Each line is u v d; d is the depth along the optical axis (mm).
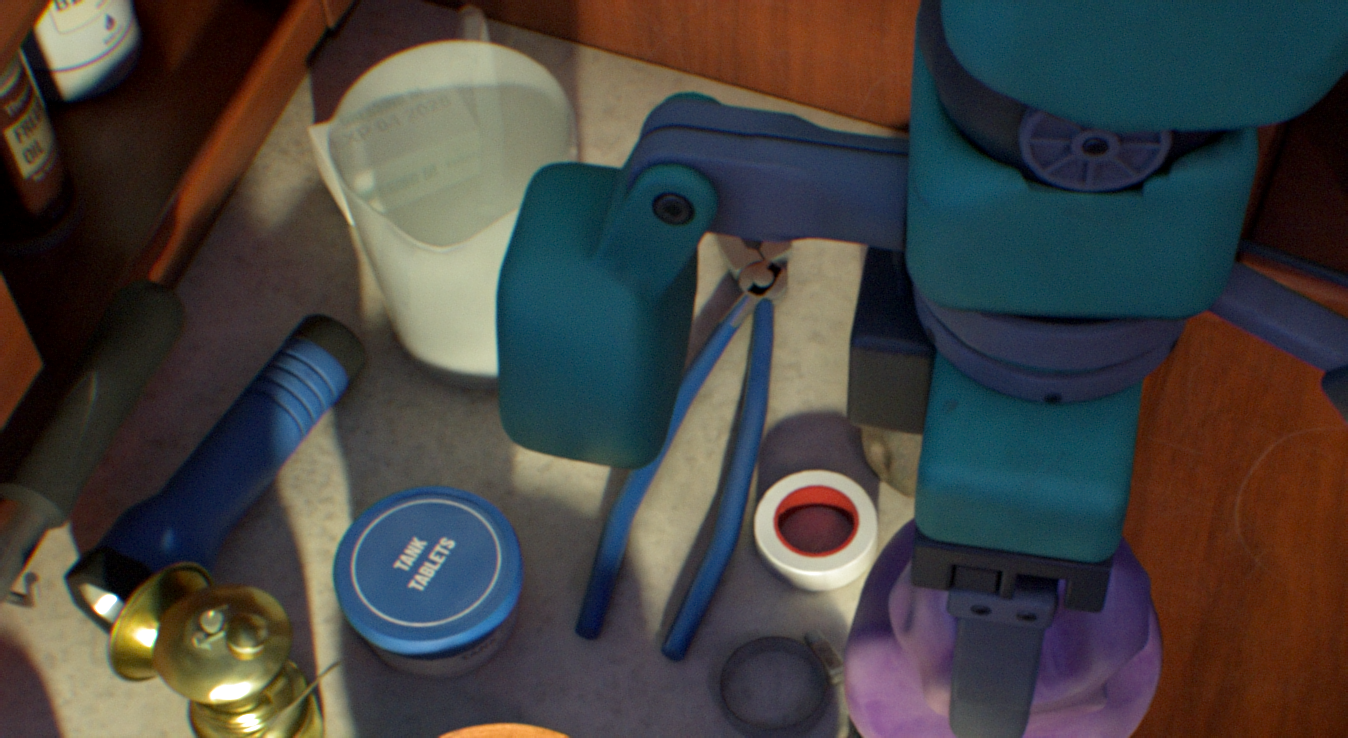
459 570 1063
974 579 601
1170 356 1182
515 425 606
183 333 1175
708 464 1142
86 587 1079
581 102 1247
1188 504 1425
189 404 1156
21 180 1144
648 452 605
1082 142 492
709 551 1106
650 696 1082
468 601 1055
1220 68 470
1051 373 565
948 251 524
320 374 1130
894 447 1108
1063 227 515
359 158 1189
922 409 610
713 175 559
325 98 1247
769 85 1246
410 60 1260
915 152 525
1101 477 565
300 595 1106
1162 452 1392
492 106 1246
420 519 1075
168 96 1231
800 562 1099
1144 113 481
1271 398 1320
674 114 563
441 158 1201
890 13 1175
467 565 1064
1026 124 489
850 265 1199
